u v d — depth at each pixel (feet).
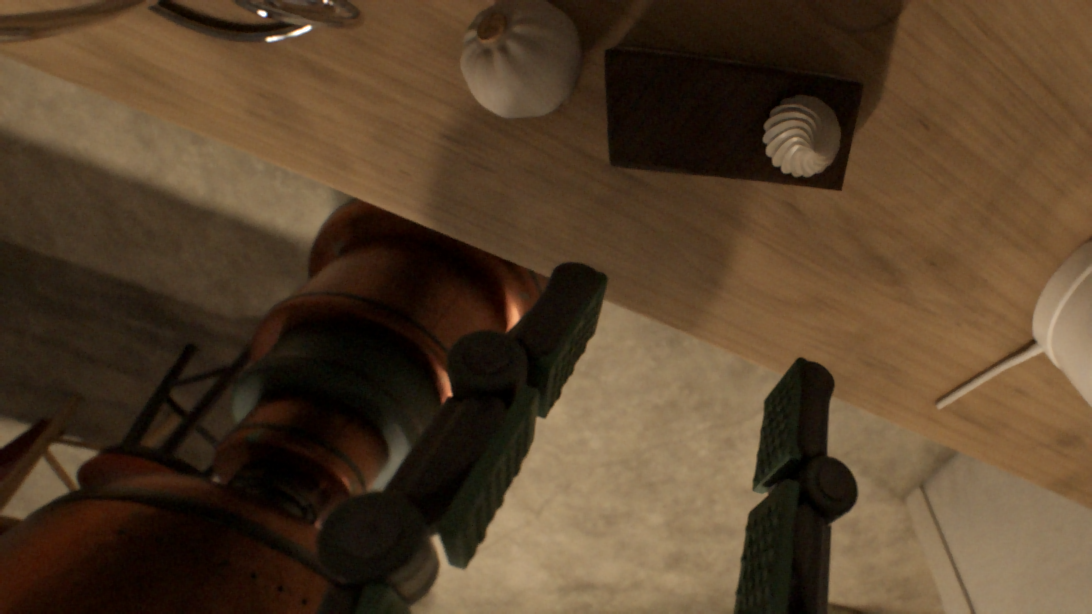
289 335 2.420
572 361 0.419
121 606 1.176
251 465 2.046
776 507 0.380
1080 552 4.336
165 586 1.283
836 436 5.662
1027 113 0.903
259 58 0.697
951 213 1.024
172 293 3.664
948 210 1.019
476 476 0.289
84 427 4.374
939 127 0.908
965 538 5.518
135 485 1.439
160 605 1.246
